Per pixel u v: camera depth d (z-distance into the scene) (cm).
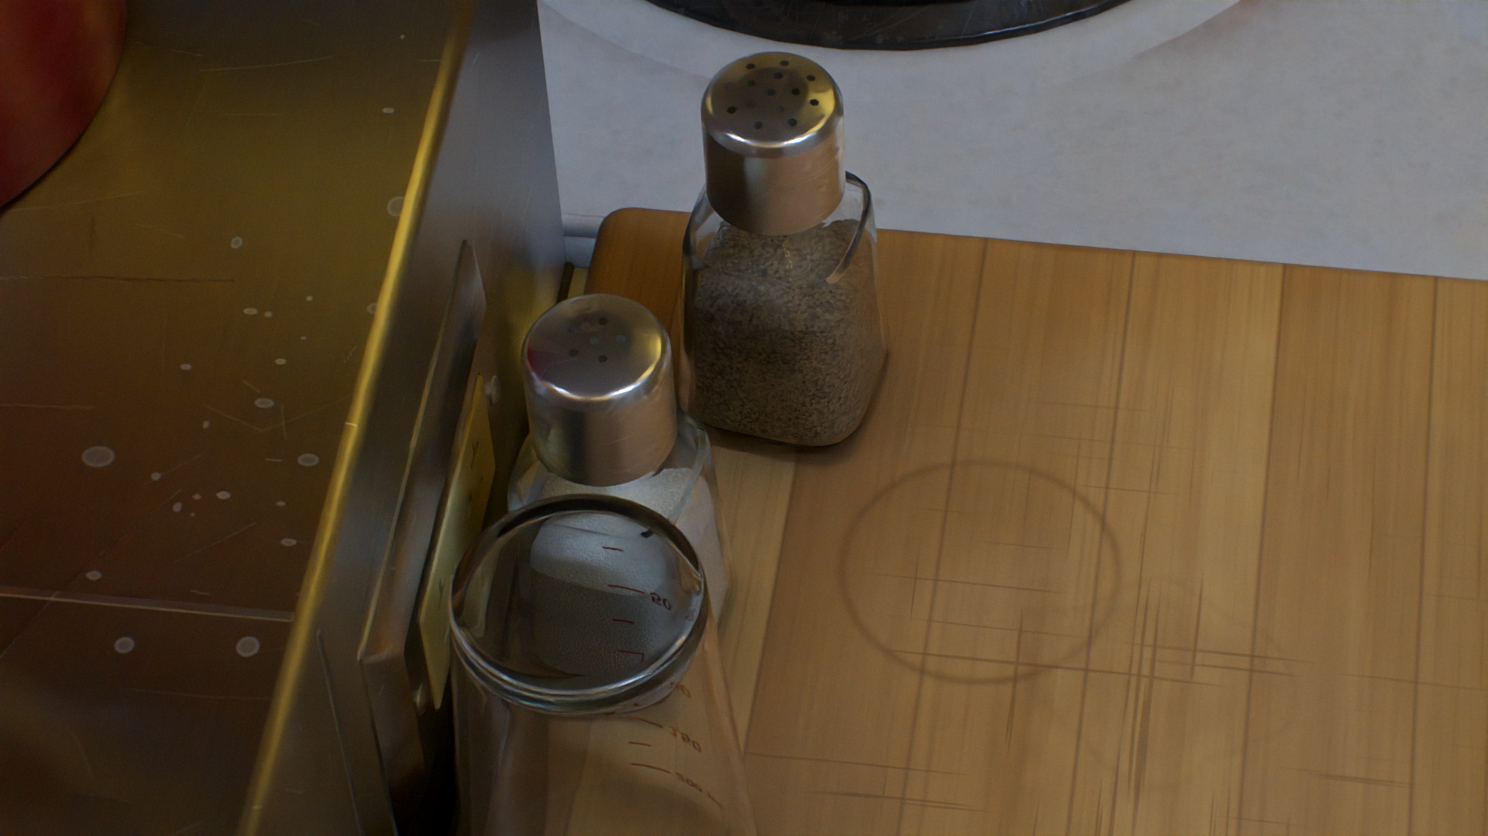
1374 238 95.3
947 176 97.2
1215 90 98.7
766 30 99.9
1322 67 99.1
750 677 82.3
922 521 84.8
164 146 78.7
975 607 83.3
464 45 80.5
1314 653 82.2
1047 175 97.1
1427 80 98.7
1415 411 86.3
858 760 80.8
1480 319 87.9
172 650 70.5
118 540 72.2
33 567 71.9
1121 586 83.5
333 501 72.7
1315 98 98.4
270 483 73.0
